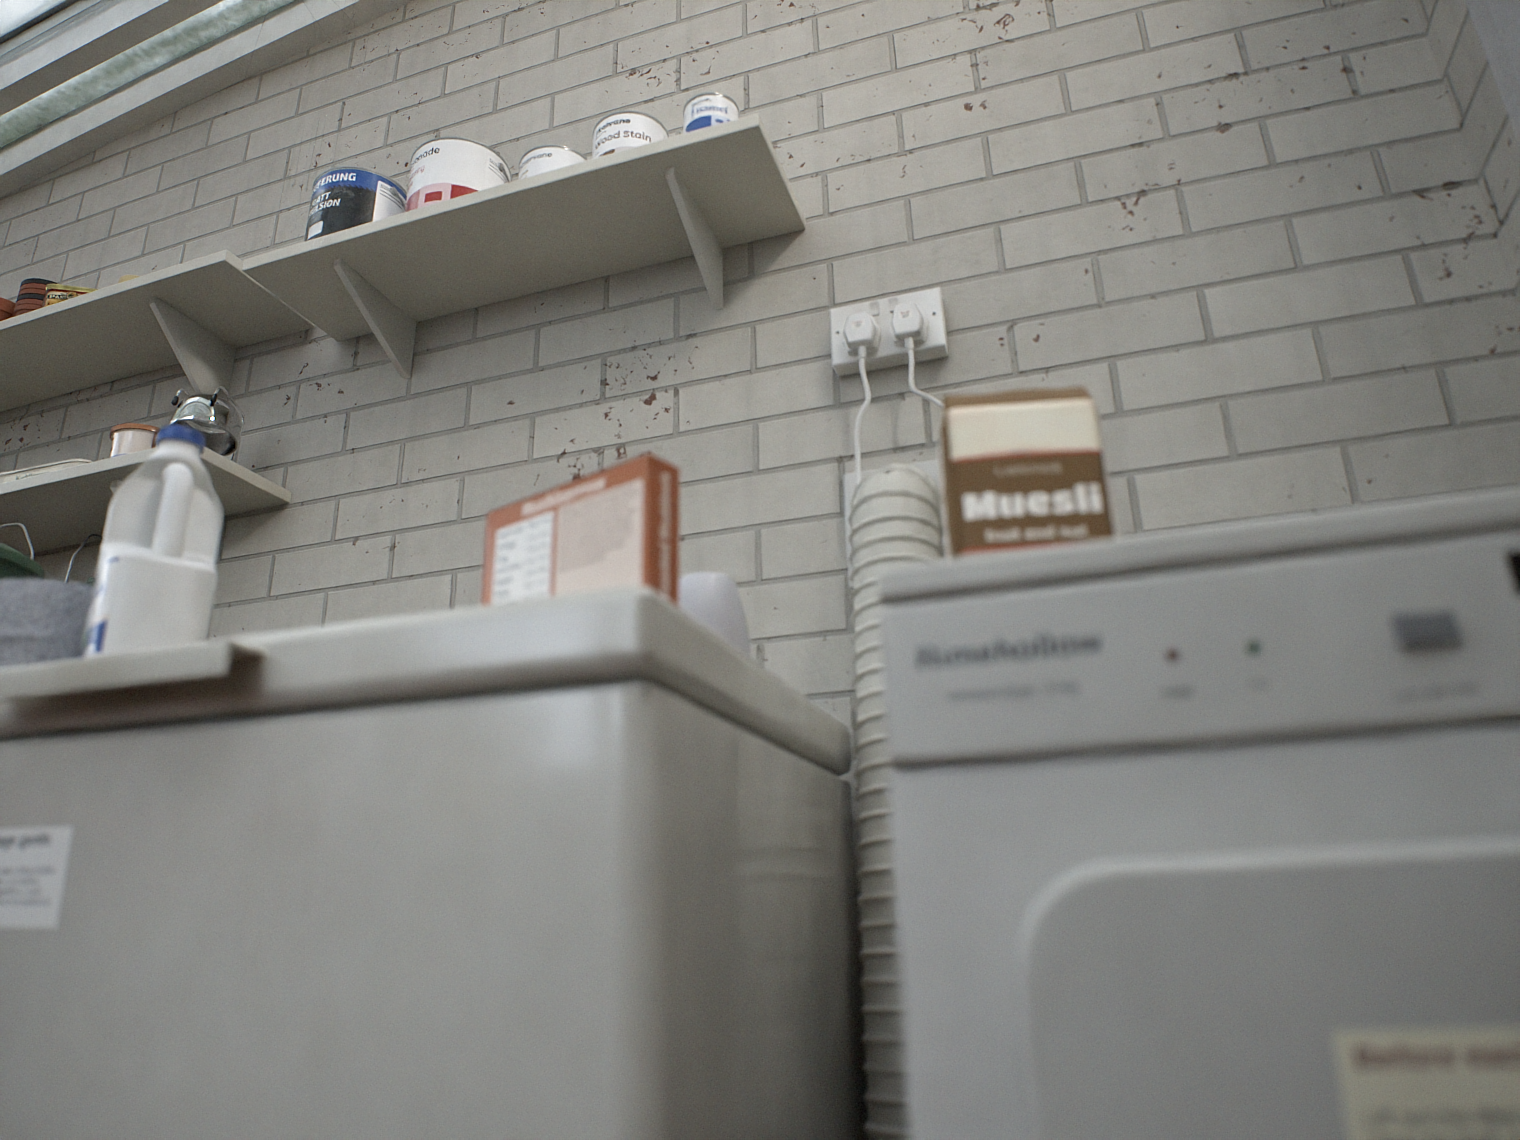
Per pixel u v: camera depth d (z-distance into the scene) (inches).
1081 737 20.74
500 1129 20.95
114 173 79.14
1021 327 48.79
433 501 57.49
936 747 21.65
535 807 22.98
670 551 28.48
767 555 49.53
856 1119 35.17
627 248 55.96
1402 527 19.89
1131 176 49.31
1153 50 51.09
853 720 45.62
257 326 64.89
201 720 27.87
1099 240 48.83
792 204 52.76
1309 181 46.21
